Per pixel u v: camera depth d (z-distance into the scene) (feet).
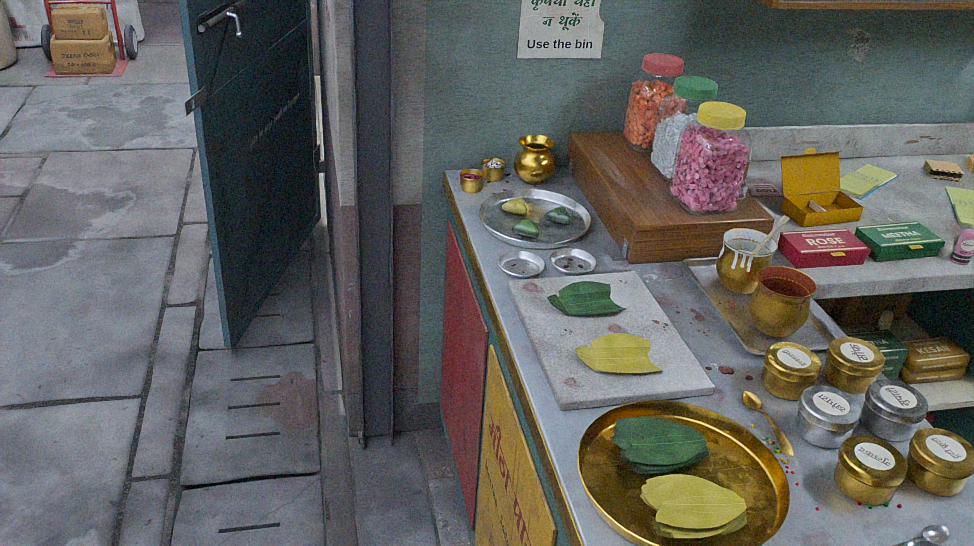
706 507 3.674
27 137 13.205
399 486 7.490
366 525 7.097
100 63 15.568
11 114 13.942
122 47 16.216
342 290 7.381
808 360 4.442
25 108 14.167
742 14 6.492
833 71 6.925
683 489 3.754
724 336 4.913
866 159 7.280
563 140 6.762
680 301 5.202
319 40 9.908
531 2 6.103
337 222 7.639
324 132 10.588
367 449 7.856
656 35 6.441
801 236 5.749
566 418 4.229
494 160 6.565
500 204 6.157
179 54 16.943
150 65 16.300
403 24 6.007
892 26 6.812
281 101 9.323
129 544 6.792
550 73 6.431
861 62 6.933
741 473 3.969
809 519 3.755
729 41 6.592
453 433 7.004
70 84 15.253
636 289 5.168
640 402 4.236
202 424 8.007
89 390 8.325
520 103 6.514
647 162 6.233
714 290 5.326
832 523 3.743
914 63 7.042
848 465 3.815
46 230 10.854
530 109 6.558
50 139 13.192
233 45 7.895
